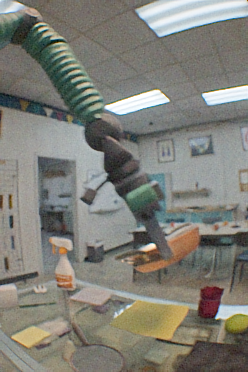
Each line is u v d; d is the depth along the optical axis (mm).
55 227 8054
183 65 2555
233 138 4558
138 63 2590
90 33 1959
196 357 314
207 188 5014
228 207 4293
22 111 3431
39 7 1464
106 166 378
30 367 334
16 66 2446
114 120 377
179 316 533
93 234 4551
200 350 336
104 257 4545
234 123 4523
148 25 1802
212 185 4928
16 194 3259
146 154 6198
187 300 2165
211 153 4944
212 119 4747
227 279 2477
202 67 2534
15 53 2156
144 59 2484
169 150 5718
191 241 413
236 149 4512
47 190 9074
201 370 263
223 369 240
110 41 2113
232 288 2157
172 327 479
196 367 279
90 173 4623
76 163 4329
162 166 5865
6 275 2923
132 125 5375
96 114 369
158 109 4280
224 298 1967
